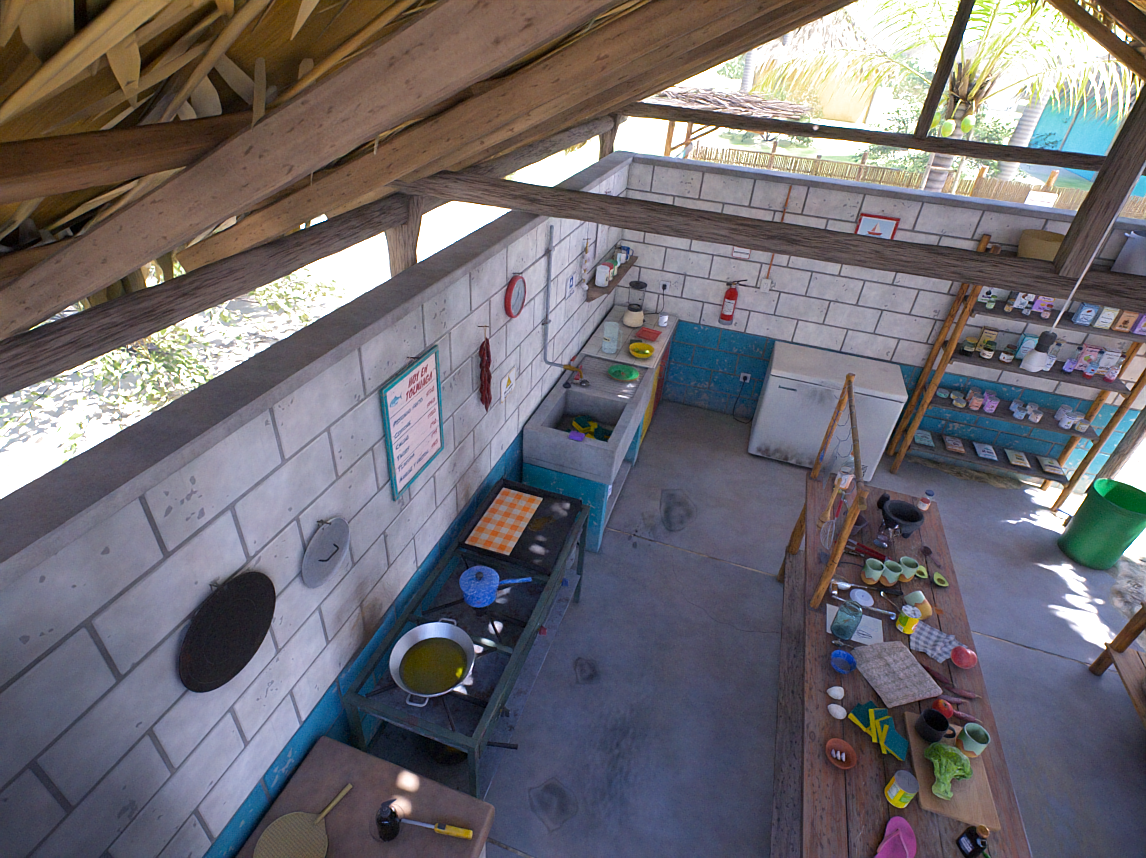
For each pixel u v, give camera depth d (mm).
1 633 1124
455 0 652
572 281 4113
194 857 1791
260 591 1776
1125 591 4183
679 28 1200
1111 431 4424
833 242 1922
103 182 776
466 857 1982
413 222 2389
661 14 1197
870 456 4845
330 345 1840
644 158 4824
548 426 3997
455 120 1432
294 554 1911
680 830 2746
